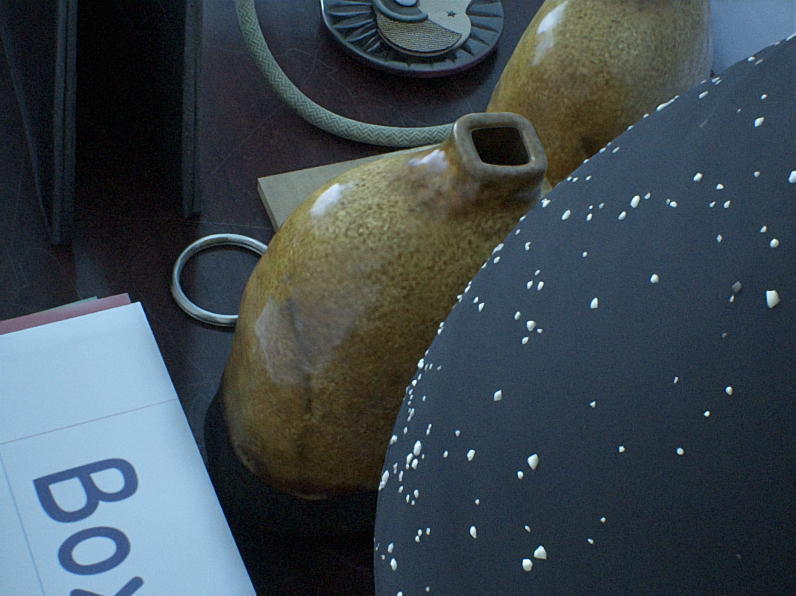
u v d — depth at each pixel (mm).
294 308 379
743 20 575
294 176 500
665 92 424
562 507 247
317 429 395
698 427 231
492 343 274
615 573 238
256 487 414
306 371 385
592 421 246
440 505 271
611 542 239
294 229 380
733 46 584
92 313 414
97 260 479
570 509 245
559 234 275
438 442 277
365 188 376
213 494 387
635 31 417
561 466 249
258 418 401
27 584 369
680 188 251
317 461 402
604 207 267
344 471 405
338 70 535
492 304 282
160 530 380
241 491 417
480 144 379
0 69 521
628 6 419
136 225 489
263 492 413
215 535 381
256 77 530
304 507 414
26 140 504
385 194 374
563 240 272
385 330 377
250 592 372
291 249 379
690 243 242
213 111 519
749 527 225
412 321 377
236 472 417
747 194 238
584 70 414
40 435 392
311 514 416
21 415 394
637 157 271
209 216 493
